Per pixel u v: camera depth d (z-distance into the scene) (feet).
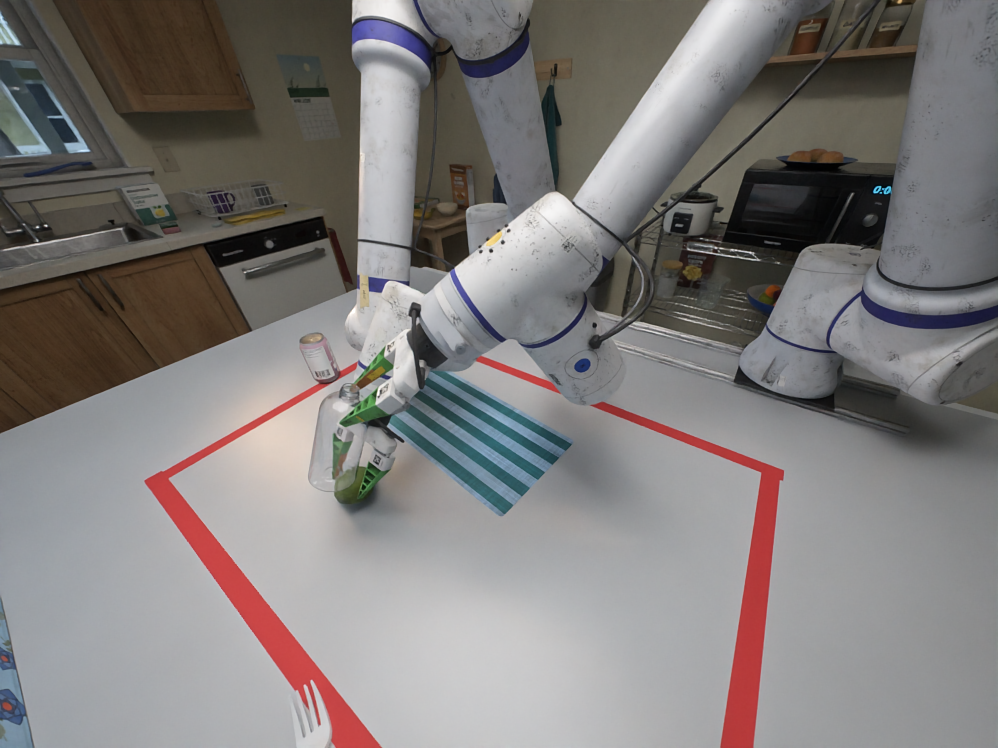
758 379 2.669
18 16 4.904
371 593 1.671
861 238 4.205
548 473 2.192
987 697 1.323
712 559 1.751
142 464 2.341
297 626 1.571
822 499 1.996
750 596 1.615
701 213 5.142
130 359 5.288
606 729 1.284
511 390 2.849
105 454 2.421
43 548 1.895
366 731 1.297
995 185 1.248
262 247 6.063
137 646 1.528
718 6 1.264
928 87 1.209
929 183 1.349
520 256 1.126
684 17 5.121
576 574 1.713
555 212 1.099
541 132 2.400
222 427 2.601
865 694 1.340
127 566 1.805
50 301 4.498
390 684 1.403
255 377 3.092
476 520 1.954
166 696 1.393
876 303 1.775
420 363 1.297
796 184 4.297
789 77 4.825
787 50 4.715
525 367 3.098
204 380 3.078
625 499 2.032
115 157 5.914
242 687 1.408
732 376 2.805
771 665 1.416
